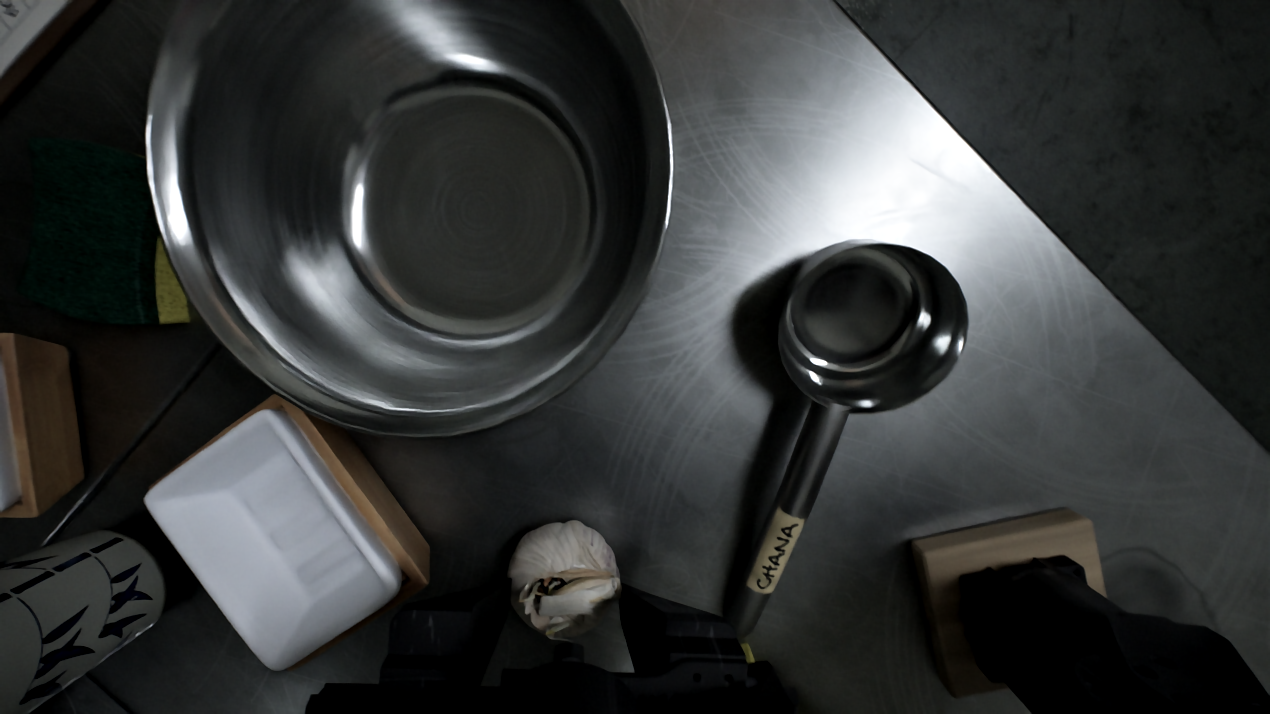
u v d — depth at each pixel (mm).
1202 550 278
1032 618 233
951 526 285
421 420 215
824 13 258
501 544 305
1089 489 278
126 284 272
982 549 269
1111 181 1042
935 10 1026
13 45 283
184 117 208
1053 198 1053
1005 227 264
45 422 288
